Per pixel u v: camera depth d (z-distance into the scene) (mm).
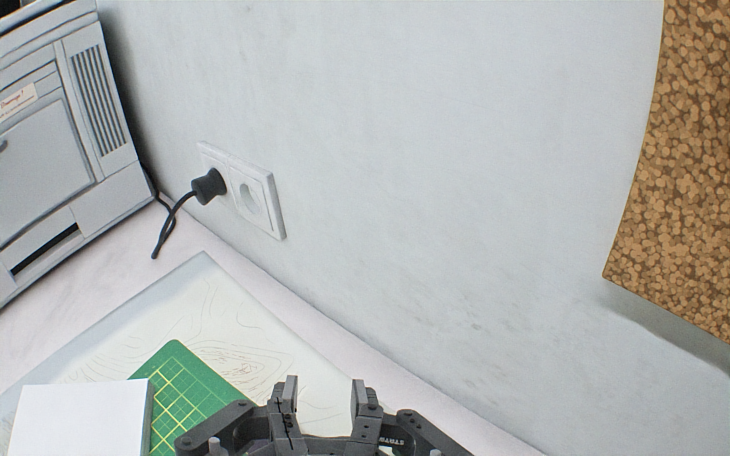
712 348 170
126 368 427
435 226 294
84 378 413
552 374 283
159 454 342
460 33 199
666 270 159
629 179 174
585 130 180
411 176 285
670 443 220
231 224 573
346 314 466
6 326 479
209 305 502
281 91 334
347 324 478
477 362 343
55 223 548
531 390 310
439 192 275
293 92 324
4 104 405
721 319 142
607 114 166
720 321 143
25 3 460
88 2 441
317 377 415
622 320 216
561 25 158
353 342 447
